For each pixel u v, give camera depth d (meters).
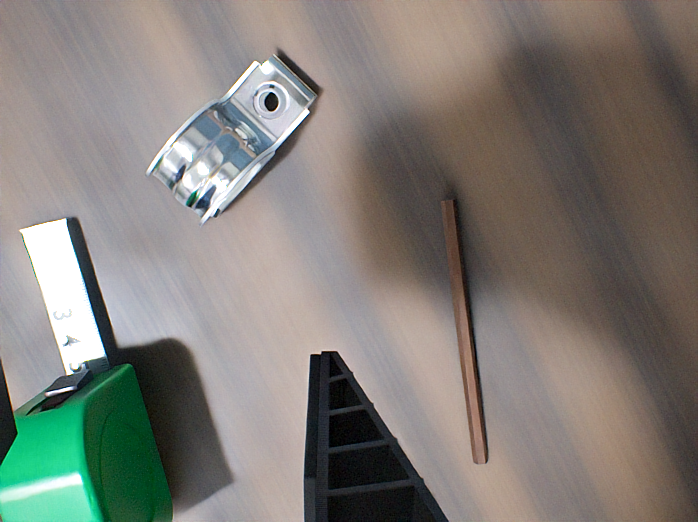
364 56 0.290
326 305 0.303
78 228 0.301
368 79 0.291
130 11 0.290
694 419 0.307
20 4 0.290
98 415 0.265
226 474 0.313
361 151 0.295
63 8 0.290
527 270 0.300
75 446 0.250
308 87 0.286
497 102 0.292
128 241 0.301
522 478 0.311
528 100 0.292
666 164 0.294
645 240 0.298
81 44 0.291
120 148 0.296
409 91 0.292
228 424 0.310
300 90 0.284
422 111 0.293
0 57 0.293
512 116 0.292
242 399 0.309
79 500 0.250
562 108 0.292
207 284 0.303
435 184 0.296
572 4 0.287
